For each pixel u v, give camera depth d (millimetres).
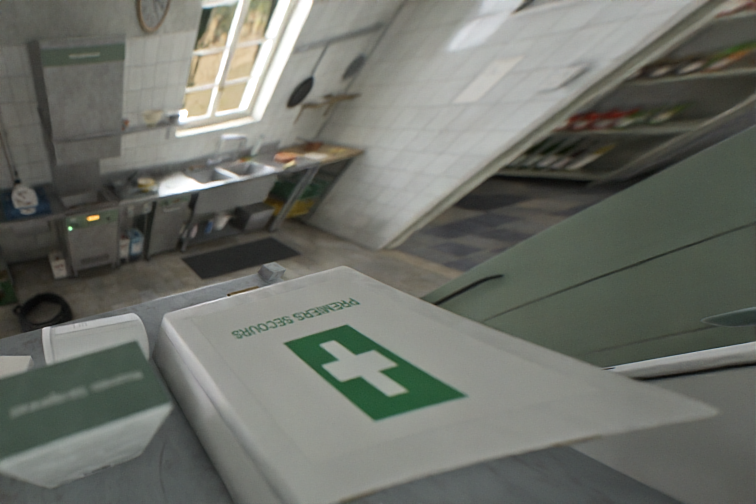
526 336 882
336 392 205
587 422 190
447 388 205
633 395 202
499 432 185
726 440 270
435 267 2857
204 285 2894
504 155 2466
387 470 169
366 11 2668
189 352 240
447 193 2685
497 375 212
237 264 3131
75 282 3063
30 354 367
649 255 751
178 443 272
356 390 205
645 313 766
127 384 143
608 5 2116
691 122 3366
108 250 2921
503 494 244
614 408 196
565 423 190
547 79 2253
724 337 724
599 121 3631
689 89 3416
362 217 3172
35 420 131
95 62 1711
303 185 3174
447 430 185
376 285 289
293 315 264
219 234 3408
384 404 197
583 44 2167
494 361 220
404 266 2905
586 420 191
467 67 2488
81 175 2739
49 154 2509
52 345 272
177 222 3033
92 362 155
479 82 2448
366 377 213
